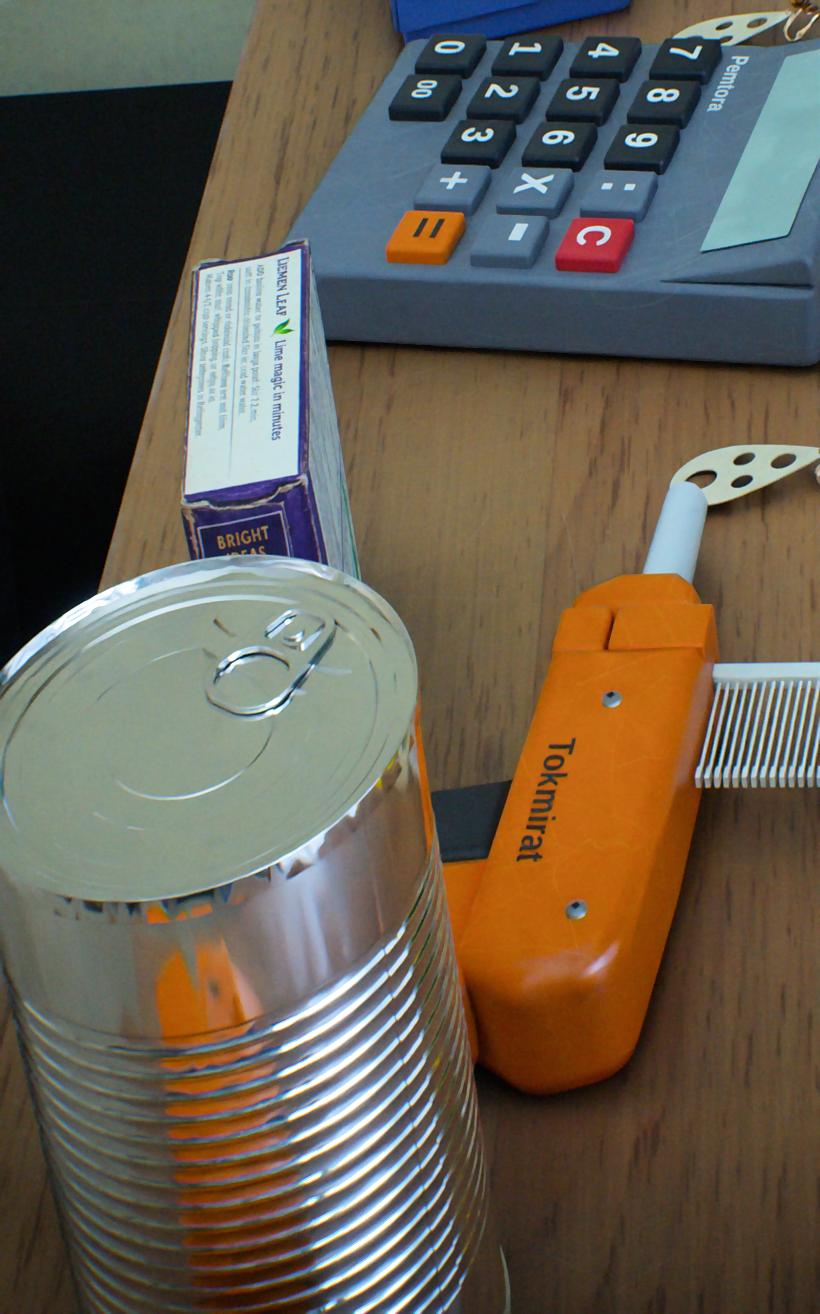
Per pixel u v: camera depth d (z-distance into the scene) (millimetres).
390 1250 499
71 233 1946
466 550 723
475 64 862
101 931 464
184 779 484
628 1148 571
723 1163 564
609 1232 556
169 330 822
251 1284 492
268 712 494
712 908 617
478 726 672
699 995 598
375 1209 495
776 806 637
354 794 473
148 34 1919
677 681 628
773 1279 542
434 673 689
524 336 779
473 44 865
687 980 602
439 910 500
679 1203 559
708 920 614
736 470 725
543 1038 574
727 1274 544
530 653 689
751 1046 586
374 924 479
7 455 1989
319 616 509
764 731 631
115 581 736
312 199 820
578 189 802
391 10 945
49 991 477
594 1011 573
